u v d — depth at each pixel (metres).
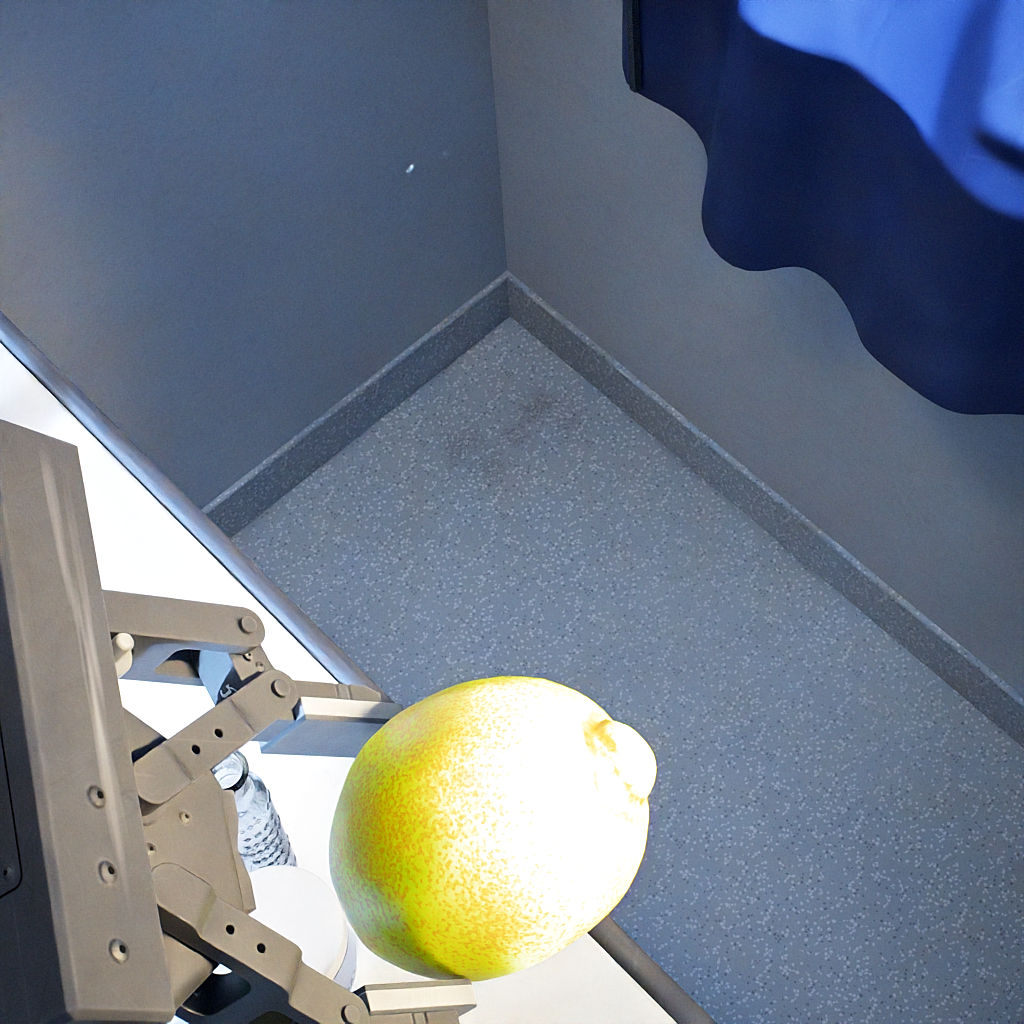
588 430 1.858
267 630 0.862
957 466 1.460
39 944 0.325
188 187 1.433
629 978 0.774
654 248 1.610
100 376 1.505
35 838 0.333
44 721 0.344
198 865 0.443
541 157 1.663
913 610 1.666
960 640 1.641
